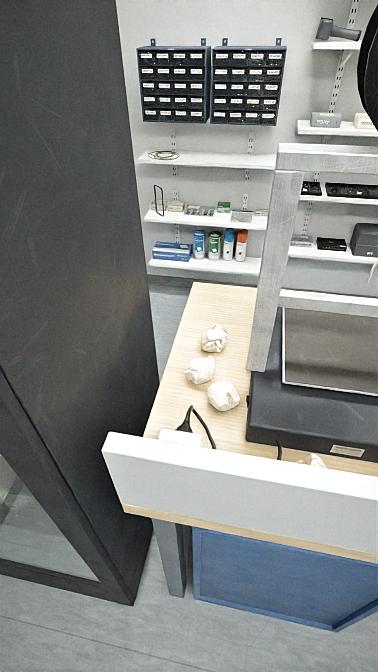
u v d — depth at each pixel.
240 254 2.205
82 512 0.623
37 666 1.088
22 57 0.338
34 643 1.128
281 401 0.627
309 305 0.602
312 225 2.083
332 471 0.428
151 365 0.984
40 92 0.370
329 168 0.415
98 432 0.651
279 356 0.708
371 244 1.924
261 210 2.032
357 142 1.756
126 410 0.805
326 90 1.639
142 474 0.477
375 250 1.942
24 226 0.371
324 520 0.466
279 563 0.784
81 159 0.470
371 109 0.411
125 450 0.452
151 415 0.692
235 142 1.860
